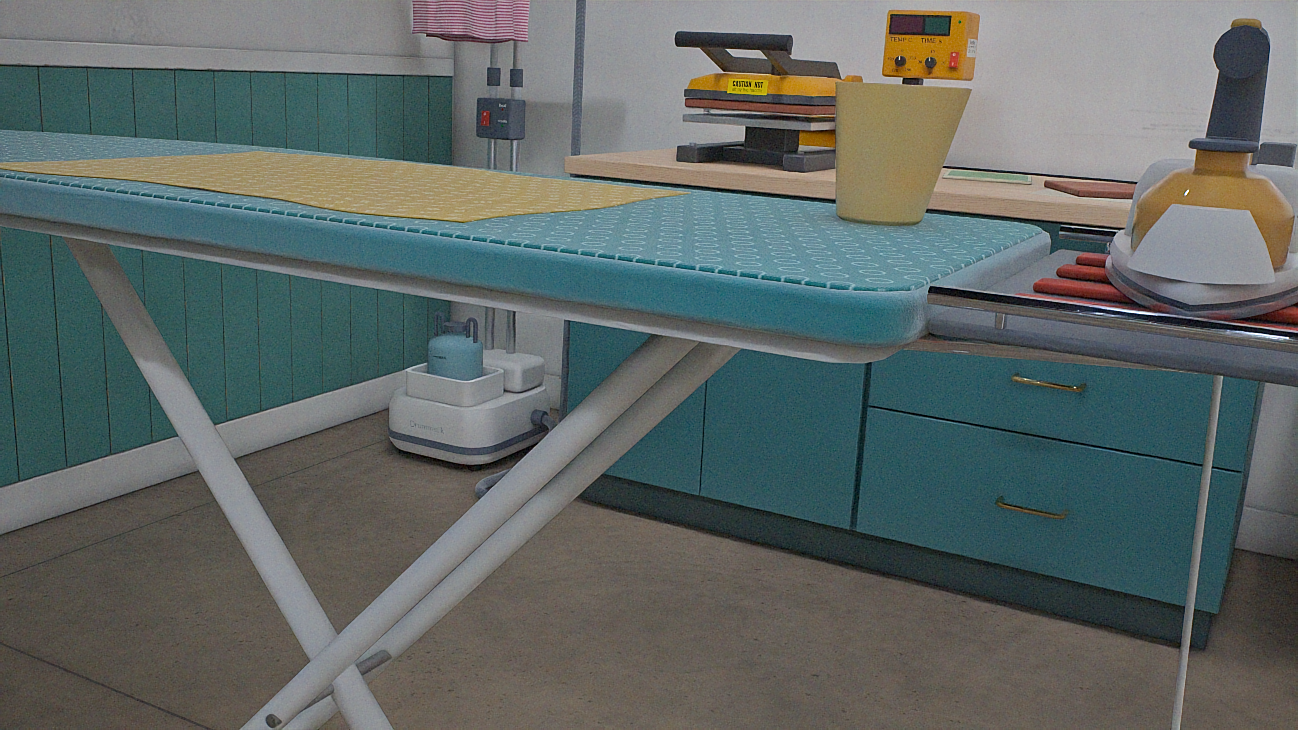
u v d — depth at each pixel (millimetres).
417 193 899
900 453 2423
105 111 2574
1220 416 2125
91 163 999
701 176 2495
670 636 2212
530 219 791
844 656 2169
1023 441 2300
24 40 2388
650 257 659
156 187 864
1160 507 2203
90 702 1898
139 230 833
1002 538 2356
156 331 1135
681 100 3241
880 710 1990
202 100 2789
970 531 2384
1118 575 2262
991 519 2359
